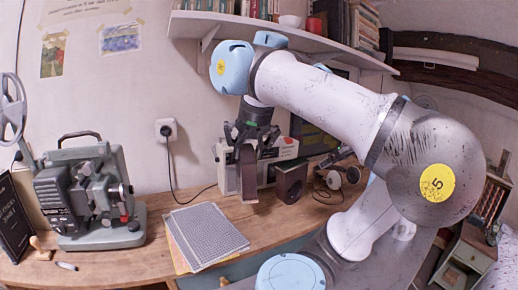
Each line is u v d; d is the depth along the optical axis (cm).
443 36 64.5
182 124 63.4
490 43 36.3
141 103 54.3
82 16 33.3
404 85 137.6
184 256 38.9
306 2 68.7
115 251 36.3
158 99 56.7
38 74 30.8
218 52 19.0
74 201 30.6
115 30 41.6
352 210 23.7
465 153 6.2
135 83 51.2
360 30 69.9
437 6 51.1
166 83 56.2
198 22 38.3
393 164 10.2
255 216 56.7
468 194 6.2
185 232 46.3
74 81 39.9
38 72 30.6
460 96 98.6
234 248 42.6
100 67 43.4
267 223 53.8
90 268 28.9
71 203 30.2
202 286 42.0
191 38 54.8
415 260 38.1
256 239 47.5
